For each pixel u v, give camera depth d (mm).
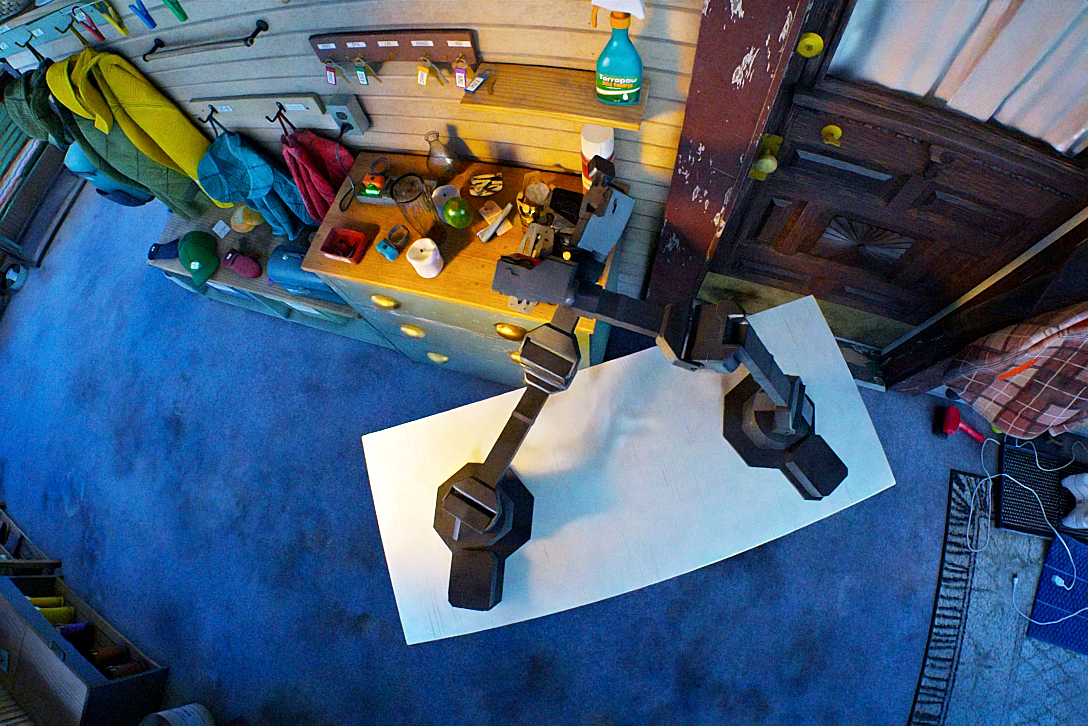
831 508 842
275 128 1317
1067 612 1216
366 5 816
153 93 1171
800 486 860
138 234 2597
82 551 1905
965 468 1519
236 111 1222
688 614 1532
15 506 2060
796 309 992
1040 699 1132
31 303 2615
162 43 991
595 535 897
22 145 2795
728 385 959
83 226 2771
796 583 1506
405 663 1593
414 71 970
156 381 2177
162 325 2296
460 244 1150
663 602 1561
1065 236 796
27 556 1862
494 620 864
